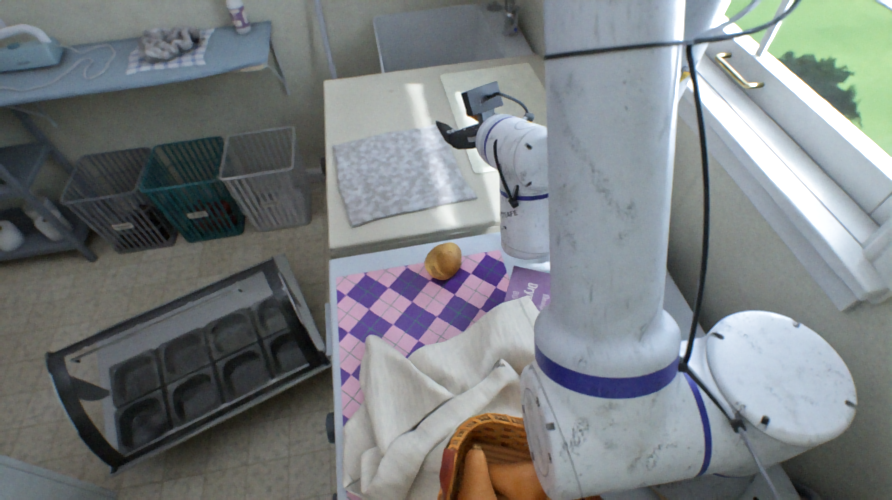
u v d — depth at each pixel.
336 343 0.870
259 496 1.595
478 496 0.633
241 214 2.341
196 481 1.630
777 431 0.468
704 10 0.475
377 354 0.802
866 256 0.592
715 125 0.784
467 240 1.016
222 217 2.208
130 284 2.169
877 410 0.621
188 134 2.201
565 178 0.423
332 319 0.904
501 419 0.675
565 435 0.481
